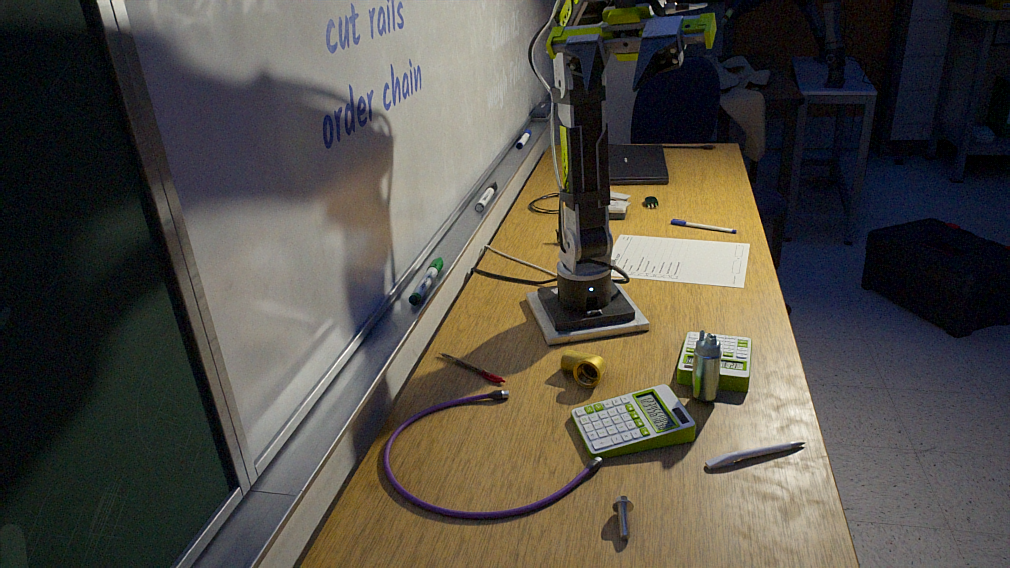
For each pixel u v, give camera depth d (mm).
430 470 917
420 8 1120
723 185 1846
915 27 4044
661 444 921
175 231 569
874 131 4442
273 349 731
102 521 511
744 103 2725
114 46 498
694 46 4351
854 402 2175
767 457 893
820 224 3469
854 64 3480
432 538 810
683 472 880
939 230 2726
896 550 1655
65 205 470
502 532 811
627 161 2020
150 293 552
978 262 2455
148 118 534
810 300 2781
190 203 595
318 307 824
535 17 2057
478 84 1475
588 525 811
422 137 1151
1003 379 2225
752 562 747
